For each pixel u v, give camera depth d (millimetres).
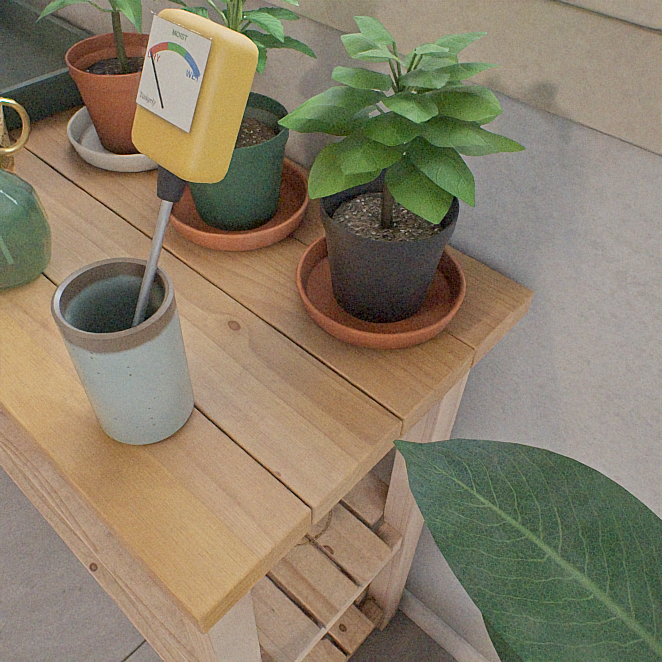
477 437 661
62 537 1008
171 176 307
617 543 265
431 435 609
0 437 831
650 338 454
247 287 476
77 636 999
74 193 553
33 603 1032
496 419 624
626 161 398
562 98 392
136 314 346
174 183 310
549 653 227
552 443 586
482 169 476
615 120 377
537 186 451
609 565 259
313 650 903
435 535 253
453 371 426
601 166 411
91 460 369
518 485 276
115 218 530
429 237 384
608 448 540
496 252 510
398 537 769
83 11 748
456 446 290
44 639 995
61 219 527
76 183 565
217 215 503
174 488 358
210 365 422
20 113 431
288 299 469
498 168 466
